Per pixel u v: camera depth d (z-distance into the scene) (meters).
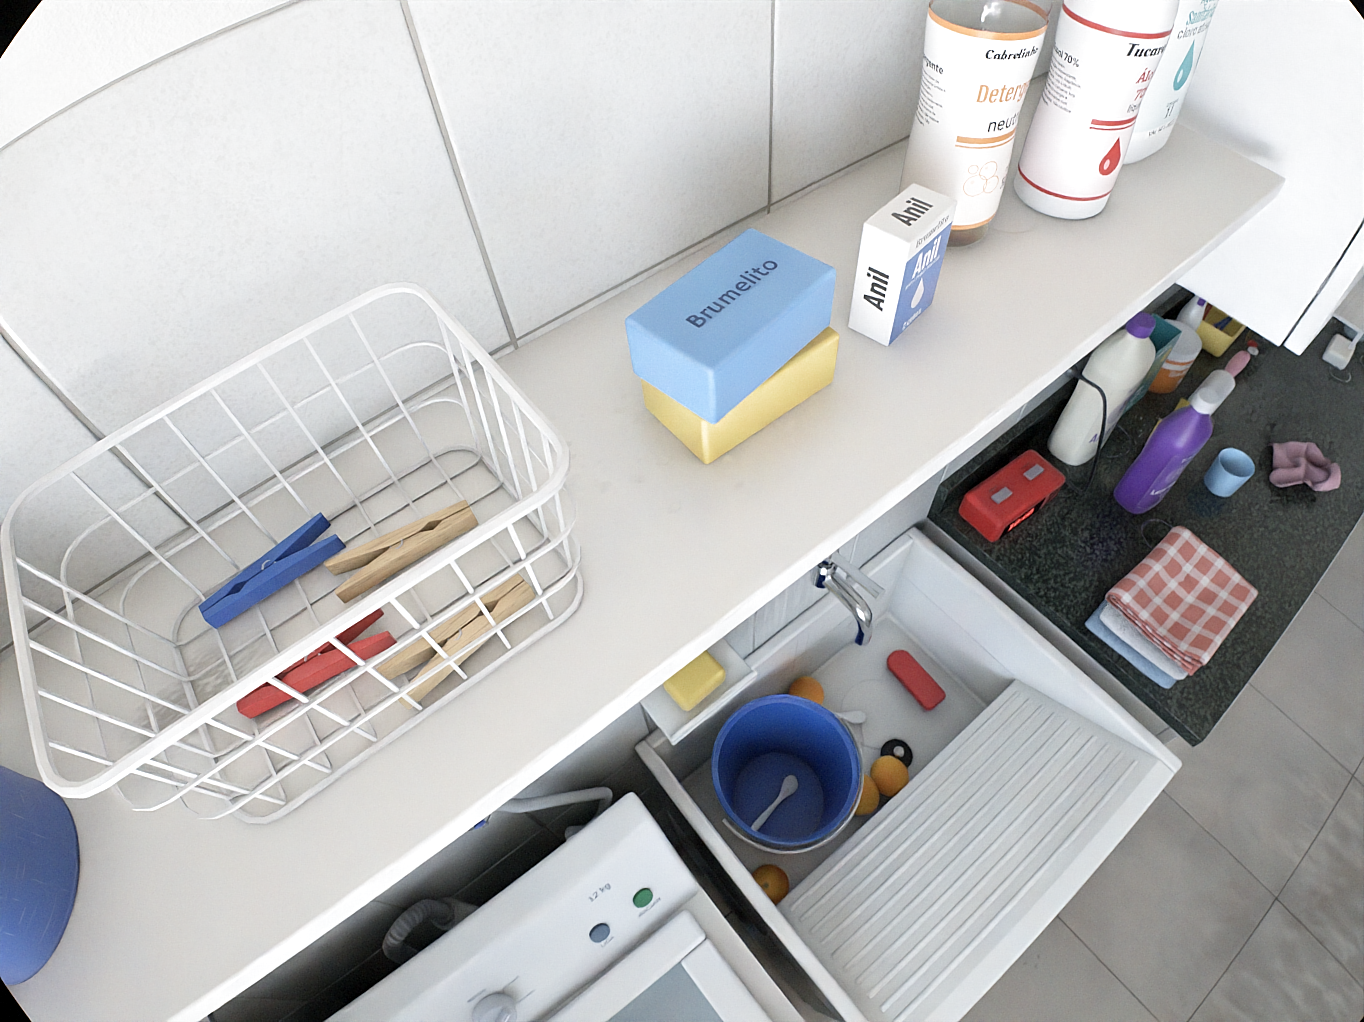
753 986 0.829
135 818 0.277
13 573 0.232
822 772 1.222
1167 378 1.306
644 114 0.373
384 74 0.279
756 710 1.127
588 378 0.405
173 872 0.264
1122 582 1.020
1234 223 0.466
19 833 0.238
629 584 0.329
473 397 0.402
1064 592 1.120
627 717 0.949
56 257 0.240
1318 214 0.521
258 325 0.314
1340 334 1.419
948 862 0.974
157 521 0.341
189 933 0.251
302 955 0.793
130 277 0.264
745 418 0.357
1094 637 1.074
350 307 0.300
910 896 0.954
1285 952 1.489
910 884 0.966
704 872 1.676
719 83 0.389
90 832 0.273
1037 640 1.088
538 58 0.316
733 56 0.382
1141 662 1.024
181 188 0.257
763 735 1.213
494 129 0.326
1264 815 1.679
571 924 0.807
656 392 0.362
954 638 1.274
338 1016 0.725
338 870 0.265
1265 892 1.575
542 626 0.320
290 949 0.256
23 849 0.236
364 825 0.274
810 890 1.008
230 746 0.292
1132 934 1.562
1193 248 0.447
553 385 0.404
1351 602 1.986
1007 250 0.451
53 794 0.278
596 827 0.833
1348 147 0.470
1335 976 1.430
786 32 0.392
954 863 0.967
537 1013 0.813
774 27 0.387
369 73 0.275
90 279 0.254
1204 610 0.985
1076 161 0.431
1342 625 1.948
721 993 0.807
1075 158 0.430
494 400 0.294
